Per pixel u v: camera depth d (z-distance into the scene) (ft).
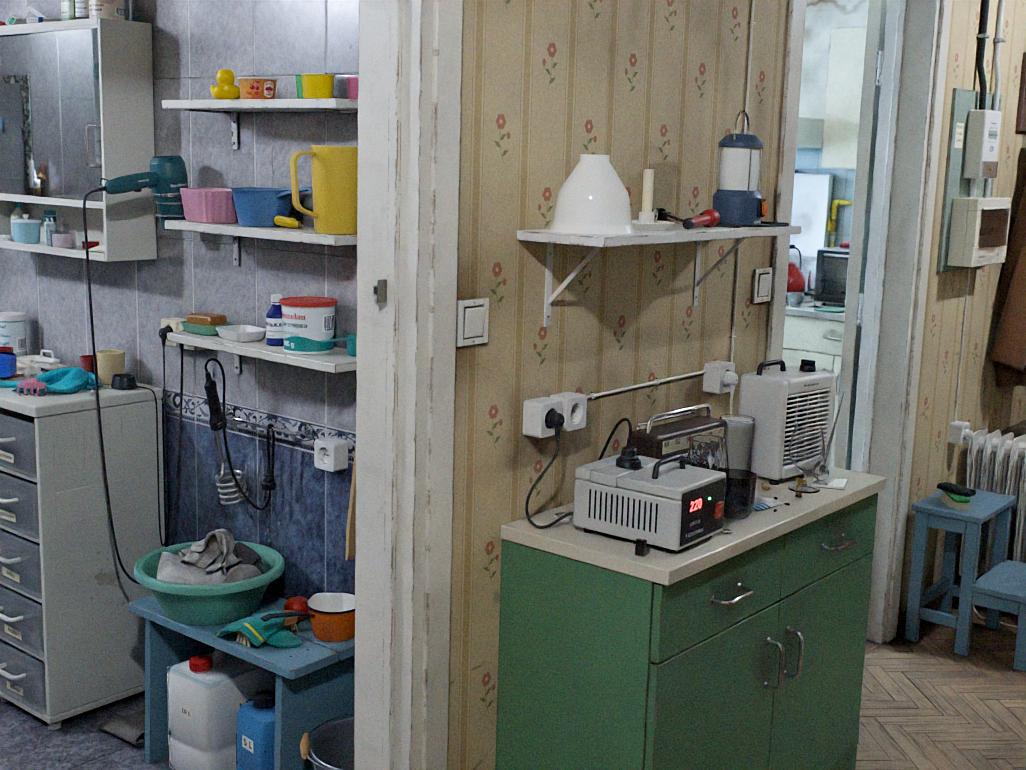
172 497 11.122
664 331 9.029
